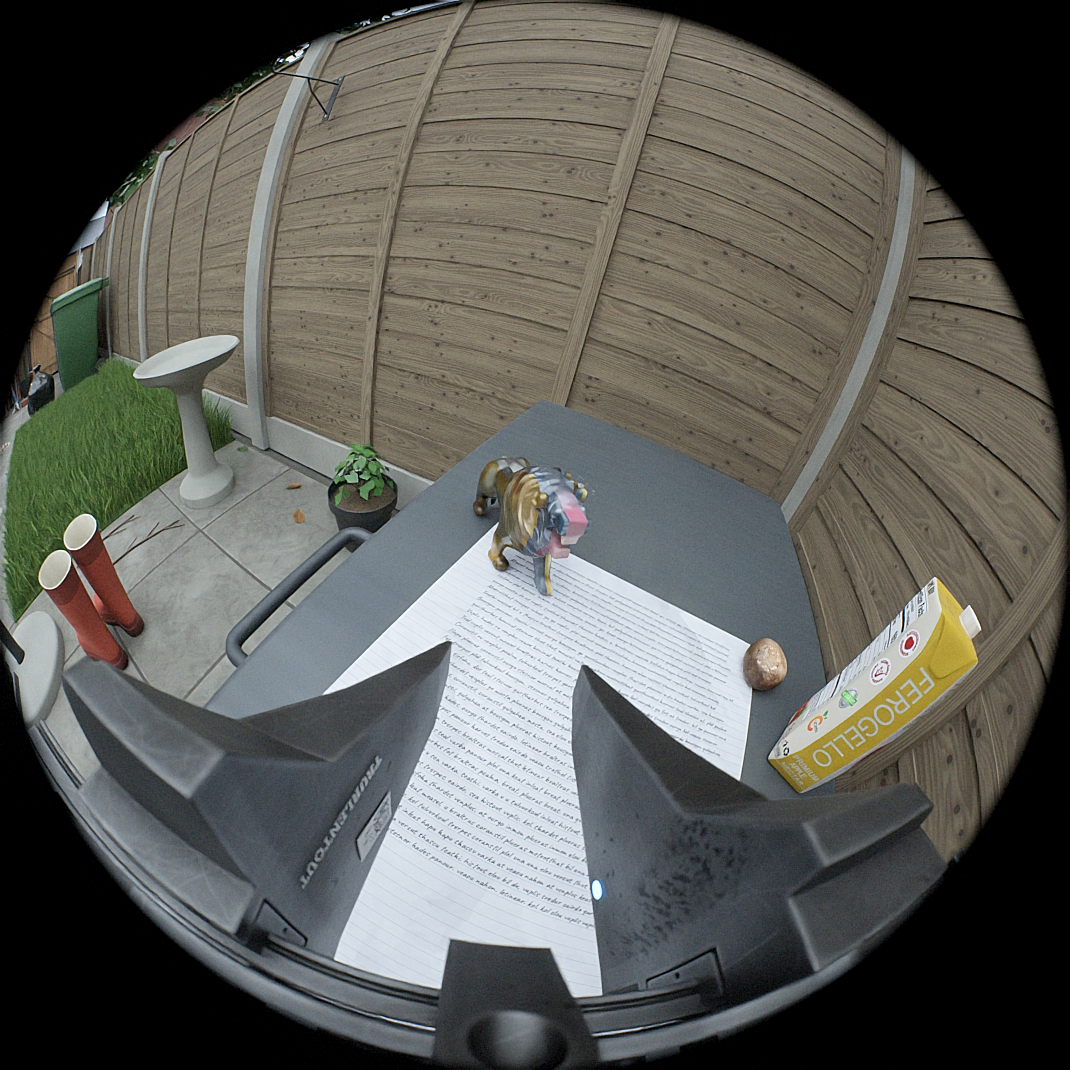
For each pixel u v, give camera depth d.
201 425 0.911
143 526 0.852
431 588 0.315
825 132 0.242
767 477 0.775
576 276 0.692
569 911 0.144
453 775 0.204
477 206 0.652
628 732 0.062
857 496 0.526
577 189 0.570
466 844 0.171
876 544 0.435
